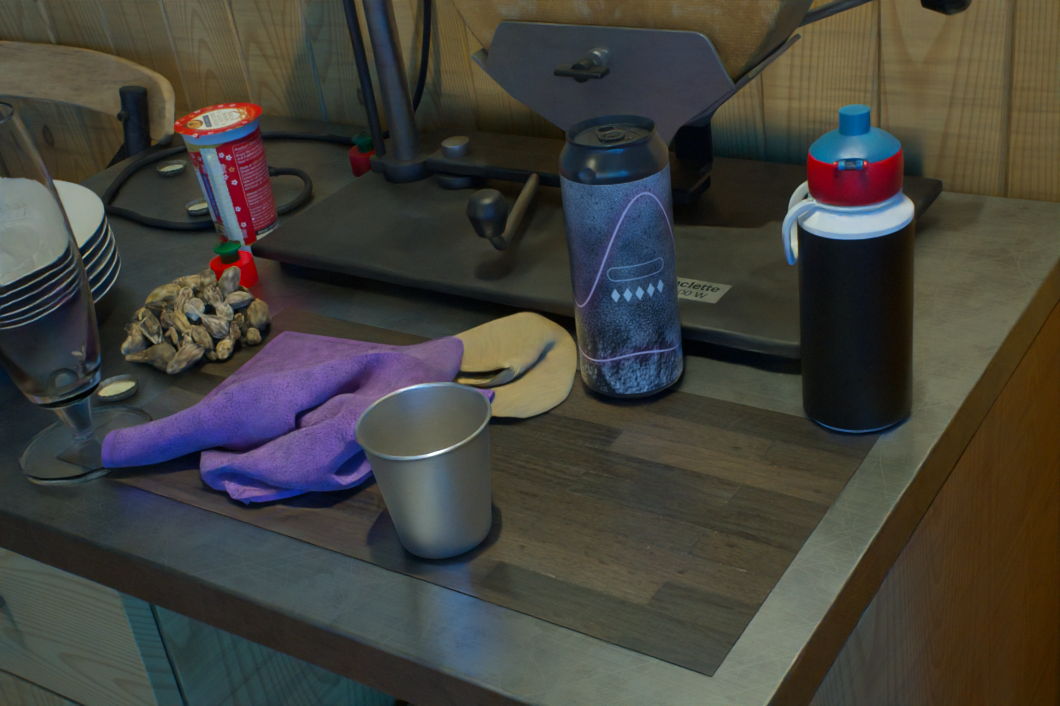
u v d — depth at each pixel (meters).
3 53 1.585
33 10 1.585
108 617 0.912
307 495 0.827
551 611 0.706
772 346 0.865
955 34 1.012
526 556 0.747
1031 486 1.003
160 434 0.854
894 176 0.736
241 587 0.761
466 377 0.917
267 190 1.132
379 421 0.761
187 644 0.946
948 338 0.883
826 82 1.085
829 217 0.747
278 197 1.247
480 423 0.760
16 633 1.003
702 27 0.929
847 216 0.742
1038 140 1.017
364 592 0.742
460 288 0.995
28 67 1.570
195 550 0.797
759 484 0.775
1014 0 0.981
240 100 1.470
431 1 1.262
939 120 1.050
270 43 1.403
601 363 0.853
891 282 0.755
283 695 1.040
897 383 0.789
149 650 0.920
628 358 0.844
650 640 0.677
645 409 0.858
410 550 0.759
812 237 0.754
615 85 0.977
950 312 0.910
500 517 0.781
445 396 0.769
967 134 1.044
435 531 0.740
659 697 0.645
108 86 1.485
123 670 0.938
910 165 1.081
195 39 1.461
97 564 0.827
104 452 0.863
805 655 0.660
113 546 0.812
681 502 0.770
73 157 1.684
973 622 0.928
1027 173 1.033
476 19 1.030
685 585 0.709
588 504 0.780
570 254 0.836
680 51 0.935
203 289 1.027
